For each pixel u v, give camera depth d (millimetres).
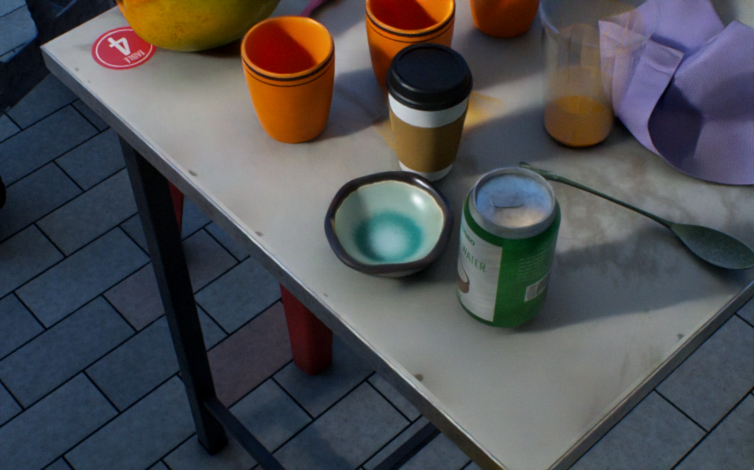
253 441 1414
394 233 857
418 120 833
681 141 926
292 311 1574
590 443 771
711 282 835
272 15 1035
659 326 811
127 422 1602
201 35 945
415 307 823
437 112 823
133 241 1817
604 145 926
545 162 914
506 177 752
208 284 1760
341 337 833
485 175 750
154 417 1607
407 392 793
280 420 1603
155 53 1003
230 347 1683
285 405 1618
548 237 733
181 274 1259
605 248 857
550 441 752
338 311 821
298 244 861
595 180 901
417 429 1592
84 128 1980
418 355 796
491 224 726
